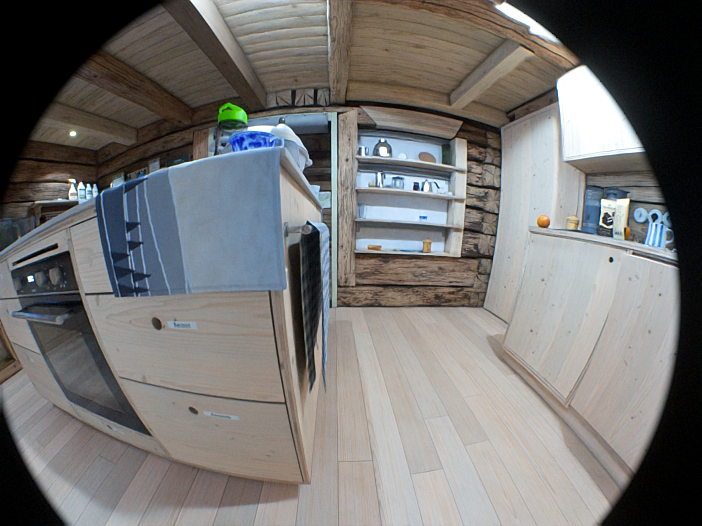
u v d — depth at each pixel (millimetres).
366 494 555
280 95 1406
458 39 629
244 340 323
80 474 372
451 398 954
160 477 511
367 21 627
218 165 212
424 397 982
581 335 601
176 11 297
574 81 404
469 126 1445
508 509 396
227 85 1174
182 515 409
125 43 387
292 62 1017
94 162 1413
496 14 310
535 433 643
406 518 460
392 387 1071
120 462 503
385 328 1716
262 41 759
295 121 1478
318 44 842
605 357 444
